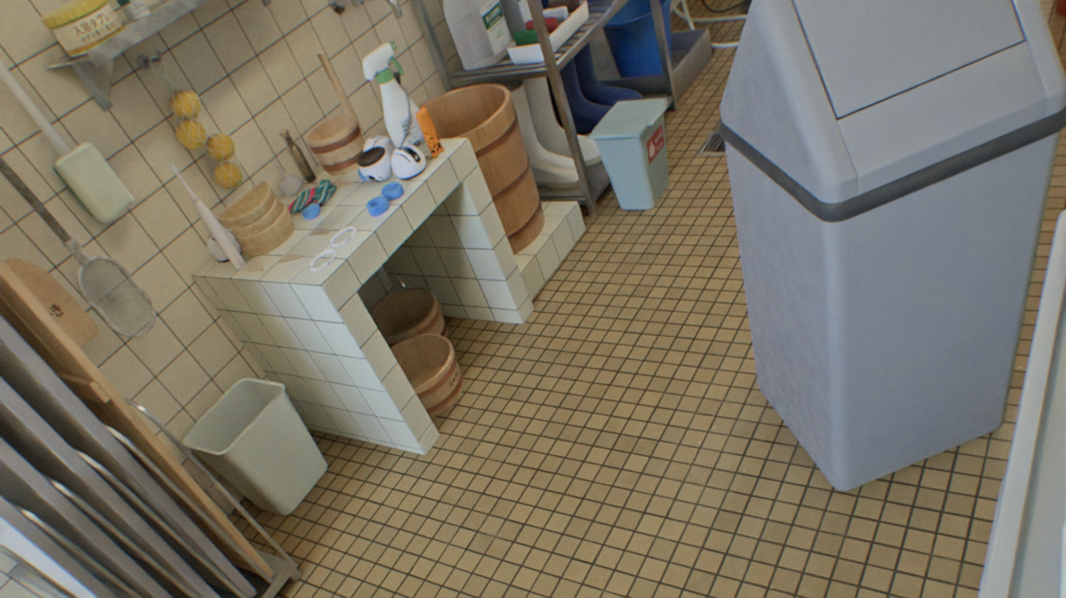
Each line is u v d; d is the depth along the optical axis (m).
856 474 1.385
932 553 1.296
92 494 1.318
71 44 1.347
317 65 1.907
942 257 1.090
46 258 1.466
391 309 2.228
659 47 2.599
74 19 1.318
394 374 1.716
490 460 1.780
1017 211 1.069
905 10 0.950
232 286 1.666
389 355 1.692
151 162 1.602
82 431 1.285
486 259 1.979
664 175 2.348
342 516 1.800
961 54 0.954
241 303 1.707
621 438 1.703
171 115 1.621
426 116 1.699
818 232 1.043
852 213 0.991
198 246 1.725
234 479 1.780
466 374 2.036
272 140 1.837
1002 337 1.239
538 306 2.154
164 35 1.579
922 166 0.978
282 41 1.812
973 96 0.957
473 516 1.674
